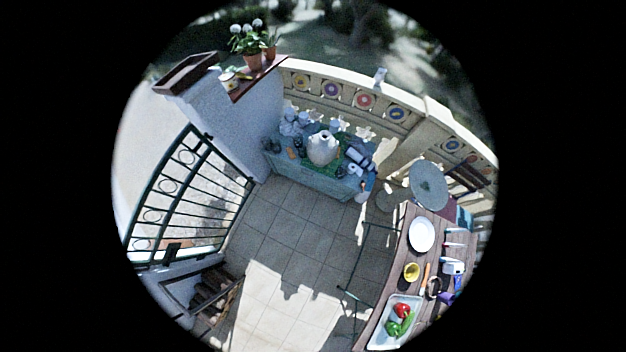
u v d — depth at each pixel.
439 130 0.641
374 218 1.337
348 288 1.085
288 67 0.782
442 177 0.815
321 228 1.311
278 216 1.357
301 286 1.103
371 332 0.419
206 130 0.642
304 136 1.082
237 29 0.475
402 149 0.956
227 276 1.006
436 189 0.824
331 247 1.240
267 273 1.147
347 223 1.325
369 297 1.036
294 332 0.911
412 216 0.638
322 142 0.739
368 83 0.710
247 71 0.760
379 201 1.357
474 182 0.687
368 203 1.399
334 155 0.799
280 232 1.297
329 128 1.050
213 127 0.603
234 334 0.861
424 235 0.589
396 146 0.995
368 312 0.972
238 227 1.310
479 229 0.881
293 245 1.251
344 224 1.322
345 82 0.732
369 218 1.339
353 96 0.835
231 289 0.845
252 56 0.638
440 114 0.597
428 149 0.846
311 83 0.879
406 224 0.624
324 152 0.753
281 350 0.814
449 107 2.190
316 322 0.957
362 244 1.244
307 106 1.111
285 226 1.319
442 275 0.495
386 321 0.435
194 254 0.816
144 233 1.203
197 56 0.415
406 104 0.658
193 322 0.834
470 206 1.092
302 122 1.063
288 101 1.248
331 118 1.159
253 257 1.202
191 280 0.758
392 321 0.410
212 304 0.788
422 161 0.864
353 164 0.919
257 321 0.948
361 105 0.874
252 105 0.819
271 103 1.007
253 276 1.131
